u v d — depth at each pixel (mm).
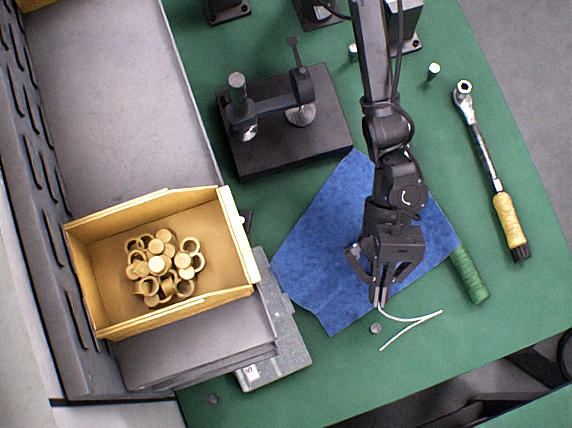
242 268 745
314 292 1222
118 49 805
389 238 1034
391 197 1029
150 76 797
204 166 773
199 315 740
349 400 1197
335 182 1274
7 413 536
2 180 619
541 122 2165
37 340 566
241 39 1340
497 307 1227
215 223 756
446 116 1303
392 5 1202
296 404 1197
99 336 662
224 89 1276
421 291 1235
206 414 1195
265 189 1277
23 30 798
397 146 1059
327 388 1202
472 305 1229
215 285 742
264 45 1337
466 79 1319
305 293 1223
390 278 1153
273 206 1270
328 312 1225
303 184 1278
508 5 2254
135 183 770
